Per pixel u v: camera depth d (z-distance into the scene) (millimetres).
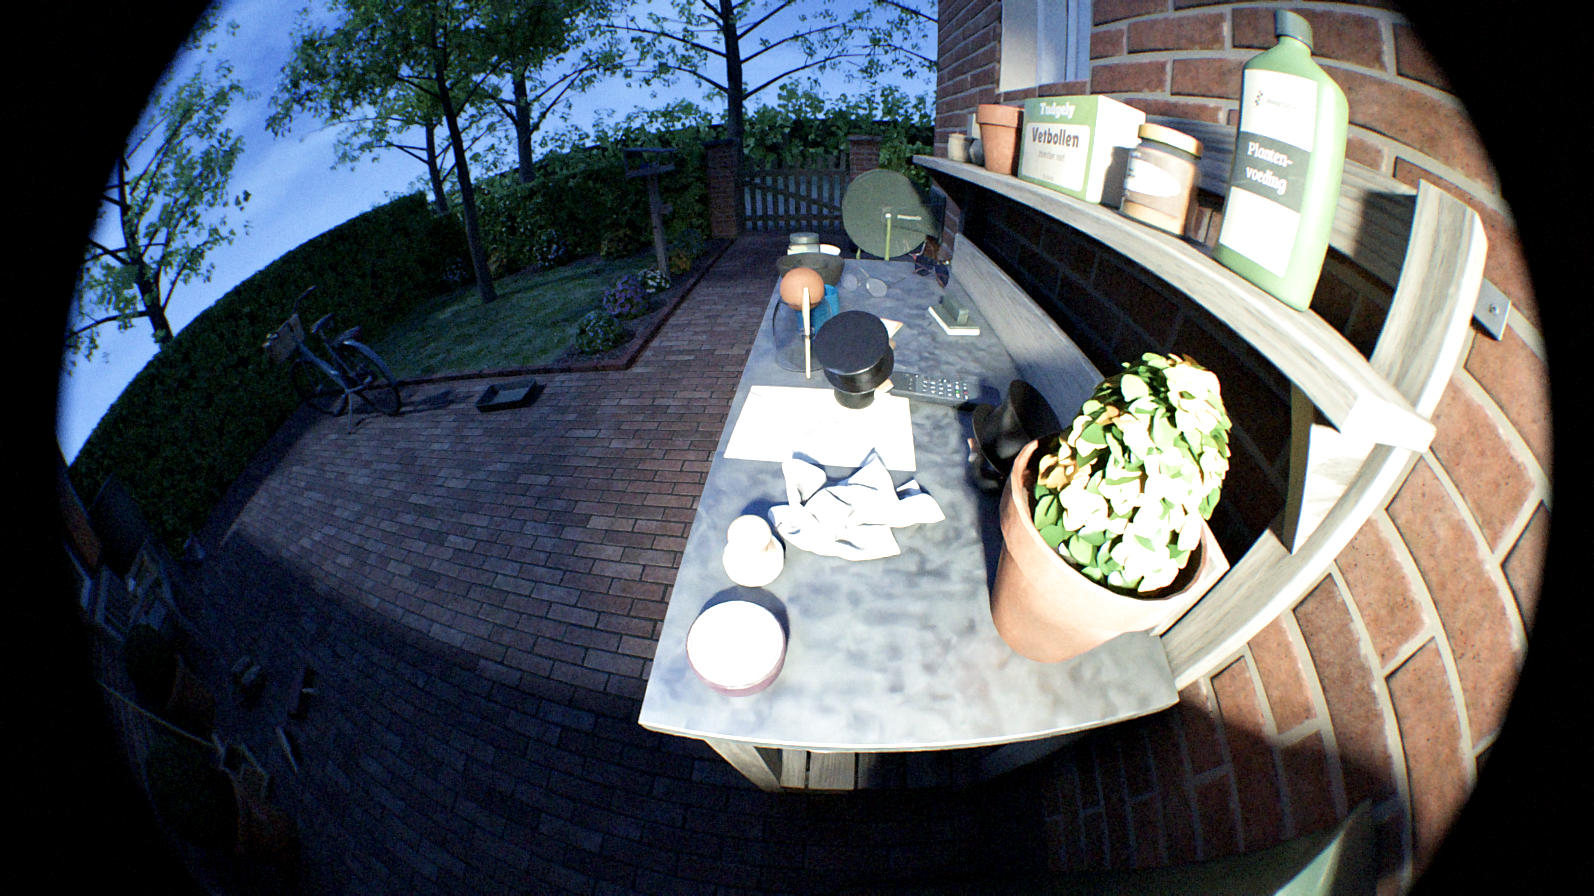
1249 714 206
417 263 4346
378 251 3507
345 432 2149
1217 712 251
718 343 2681
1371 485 104
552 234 4472
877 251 1582
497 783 791
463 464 1836
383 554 1362
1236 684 236
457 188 12699
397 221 3706
